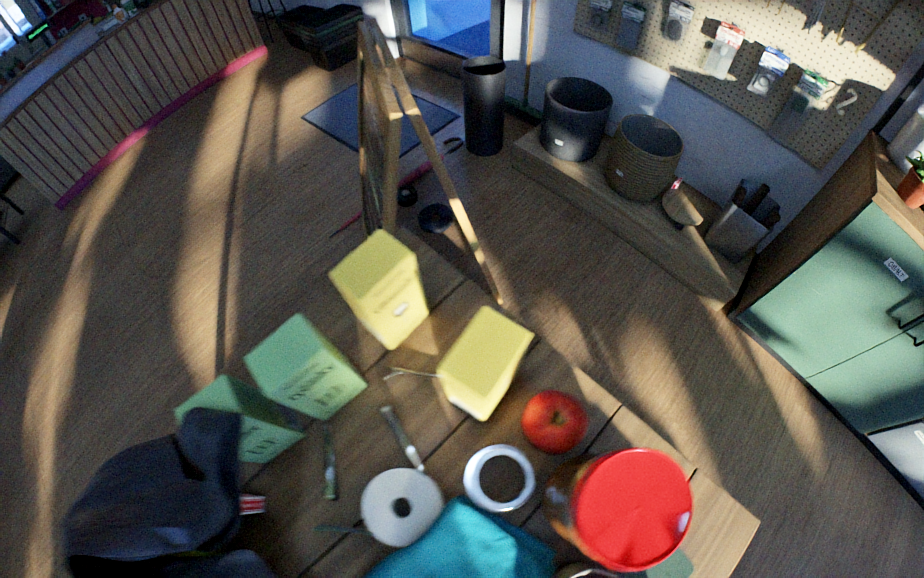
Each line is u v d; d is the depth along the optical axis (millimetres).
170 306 1498
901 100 557
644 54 1208
